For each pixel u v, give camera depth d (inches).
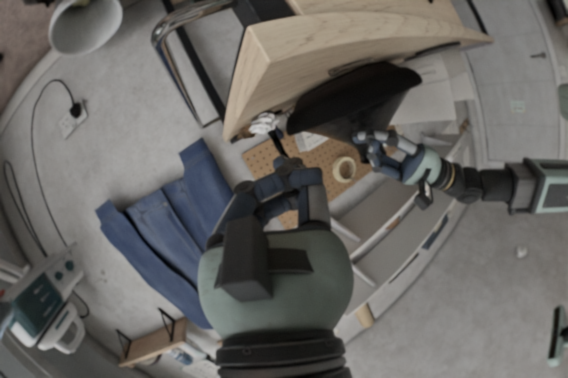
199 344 26.92
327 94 9.93
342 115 9.44
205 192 21.91
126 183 20.07
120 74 16.93
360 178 32.35
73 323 15.17
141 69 18.12
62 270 11.20
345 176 30.14
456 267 42.83
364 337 41.64
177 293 21.68
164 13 16.98
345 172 30.97
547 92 15.74
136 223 19.43
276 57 3.37
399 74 8.44
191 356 24.09
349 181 31.55
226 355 2.00
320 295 2.83
